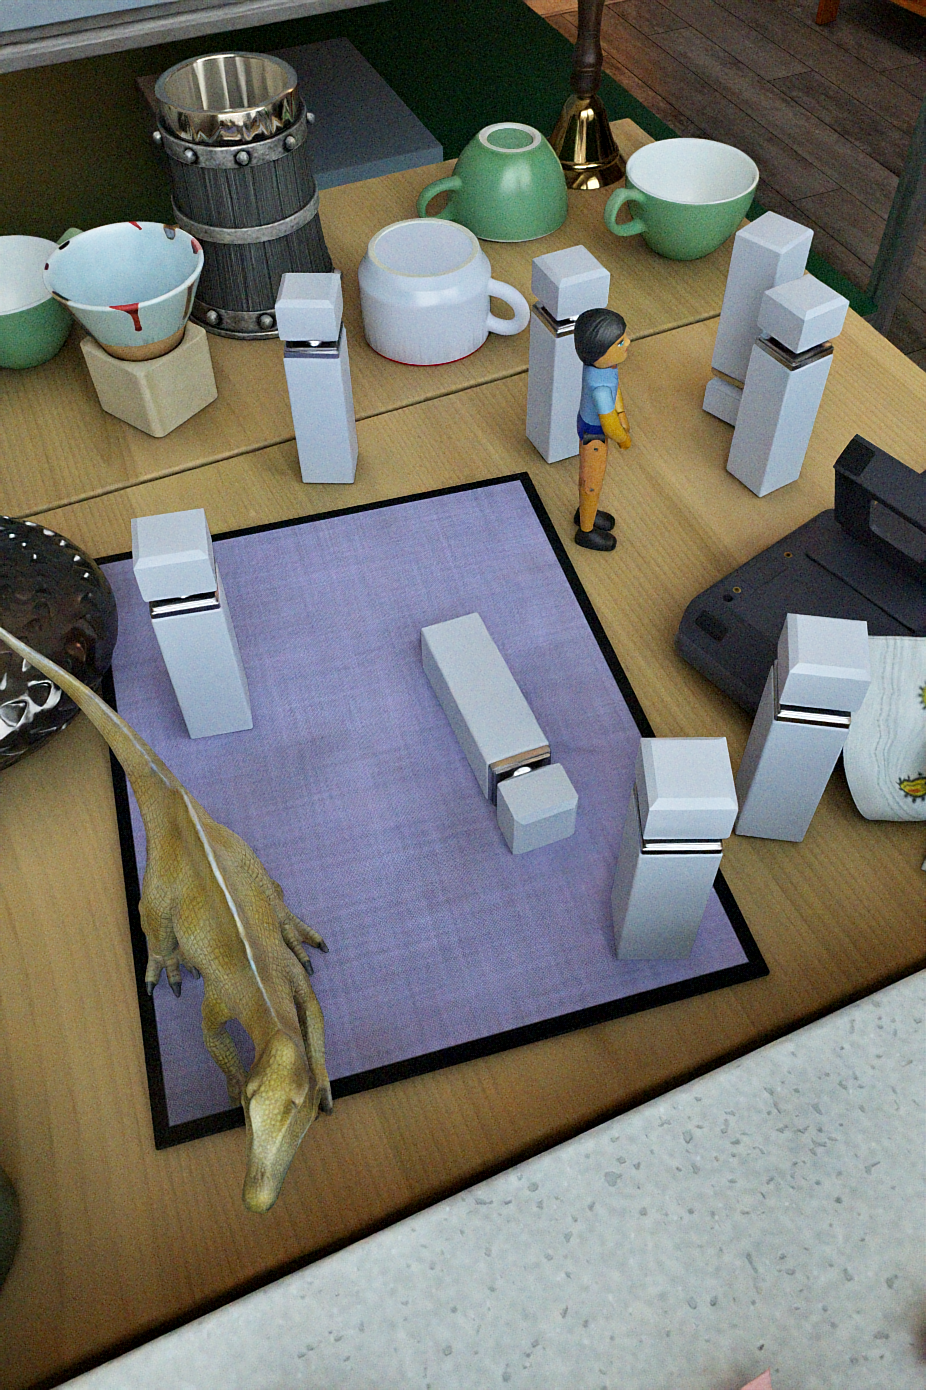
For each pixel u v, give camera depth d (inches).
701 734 23.14
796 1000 19.64
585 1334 12.03
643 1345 11.96
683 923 18.79
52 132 81.10
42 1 38.33
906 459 28.27
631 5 115.31
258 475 28.15
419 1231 12.67
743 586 23.42
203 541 19.42
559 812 20.50
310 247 30.97
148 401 28.09
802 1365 11.83
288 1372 11.84
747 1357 11.88
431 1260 12.48
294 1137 14.26
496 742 21.31
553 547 26.26
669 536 26.68
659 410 29.55
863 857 21.35
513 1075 18.88
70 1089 18.82
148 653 24.41
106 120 82.13
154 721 23.29
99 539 26.82
